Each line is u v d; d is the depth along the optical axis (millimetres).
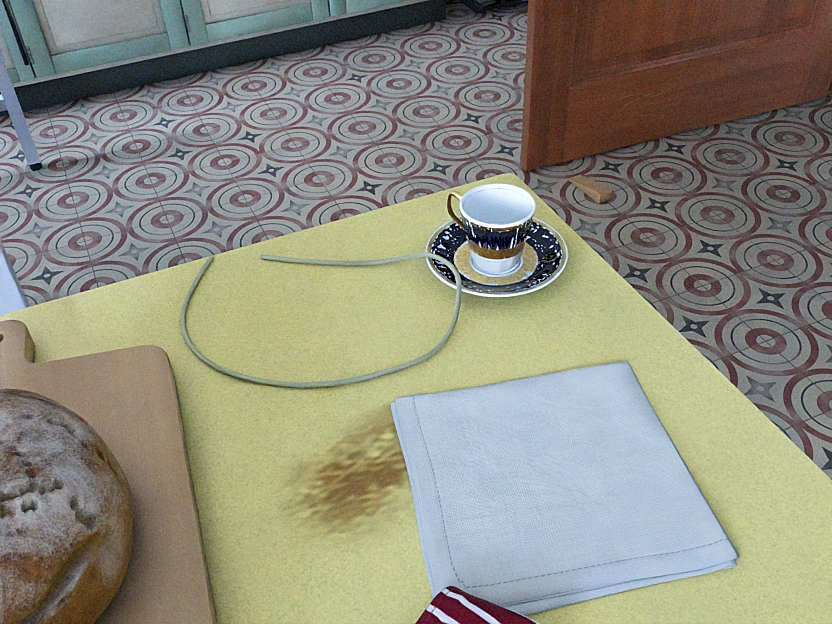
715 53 2257
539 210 818
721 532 541
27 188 2301
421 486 579
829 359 1722
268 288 745
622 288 729
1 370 649
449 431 615
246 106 2602
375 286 742
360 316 714
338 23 2876
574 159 2315
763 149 2319
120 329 712
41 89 2609
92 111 2613
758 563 530
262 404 643
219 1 2606
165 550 525
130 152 2423
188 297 734
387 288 740
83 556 466
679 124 2362
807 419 1609
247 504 576
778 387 1671
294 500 577
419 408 630
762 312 1833
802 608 506
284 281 752
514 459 594
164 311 727
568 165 2293
